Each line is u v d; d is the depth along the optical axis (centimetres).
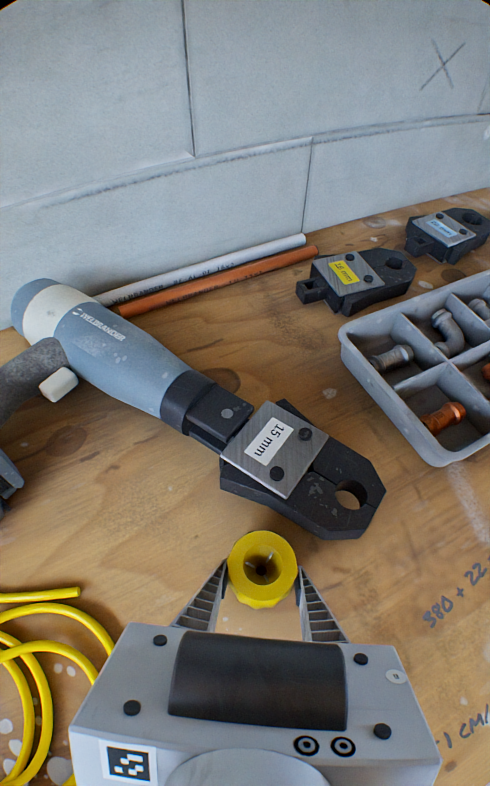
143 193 40.6
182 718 12.4
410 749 11.4
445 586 29.2
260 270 48.4
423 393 39.1
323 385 39.9
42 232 38.6
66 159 34.5
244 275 47.9
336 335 43.8
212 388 33.2
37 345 35.0
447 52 42.0
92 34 27.6
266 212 49.8
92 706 12.5
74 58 28.4
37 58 27.1
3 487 30.8
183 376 32.8
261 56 34.9
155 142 37.1
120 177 38.3
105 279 46.4
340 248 52.9
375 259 47.4
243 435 30.9
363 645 17.0
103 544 30.9
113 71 30.6
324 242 53.6
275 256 51.7
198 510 32.6
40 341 35.5
